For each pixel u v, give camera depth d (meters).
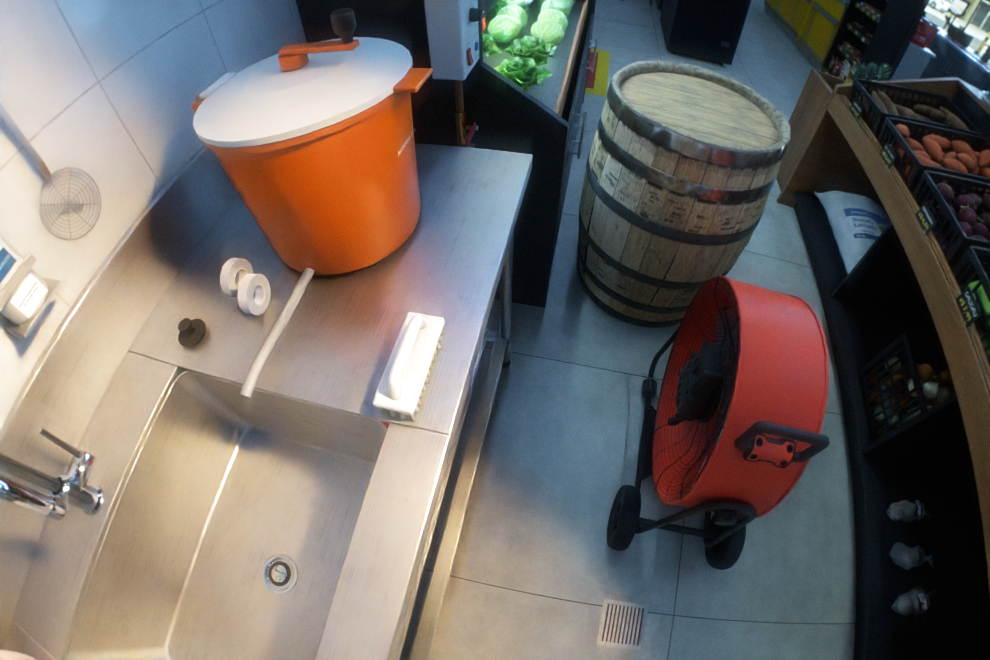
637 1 4.295
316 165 0.529
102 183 0.557
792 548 1.284
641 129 1.101
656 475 1.290
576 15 1.957
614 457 1.489
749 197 1.142
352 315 0.704
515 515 1.396
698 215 1.197
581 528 1.368
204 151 0.757
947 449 1.141
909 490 1.231
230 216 0.854
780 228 2.098
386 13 0.888
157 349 0.679
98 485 0.543
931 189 1.012
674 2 2.997
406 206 0.714
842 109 1.504
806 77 3.354
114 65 0.494
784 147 1.048
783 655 1.099
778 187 2.293
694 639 1.162
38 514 0.491
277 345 0.677
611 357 1.694
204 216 0.811
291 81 0.503
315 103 0.483
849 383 1.476
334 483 0.820
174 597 0.671
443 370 0.649
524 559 1.322
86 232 0.533
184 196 0.740
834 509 1.339
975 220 0.899
